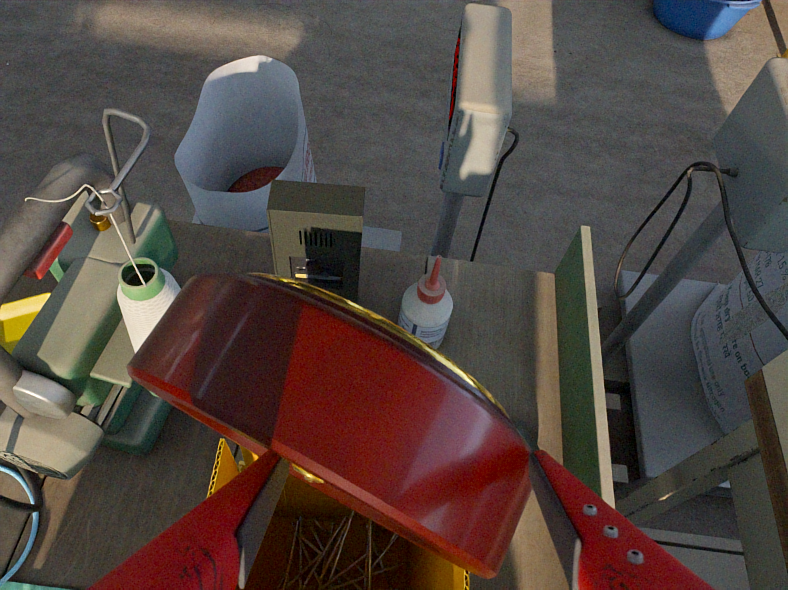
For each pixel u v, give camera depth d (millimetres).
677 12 2523
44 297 693
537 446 634
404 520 144
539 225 1958
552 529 142
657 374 1573
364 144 2092
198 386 150
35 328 484
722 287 1713
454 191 975
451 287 765
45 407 466
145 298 407
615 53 2490
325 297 168
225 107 1201
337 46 2370
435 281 619
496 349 722
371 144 2095
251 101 1244
